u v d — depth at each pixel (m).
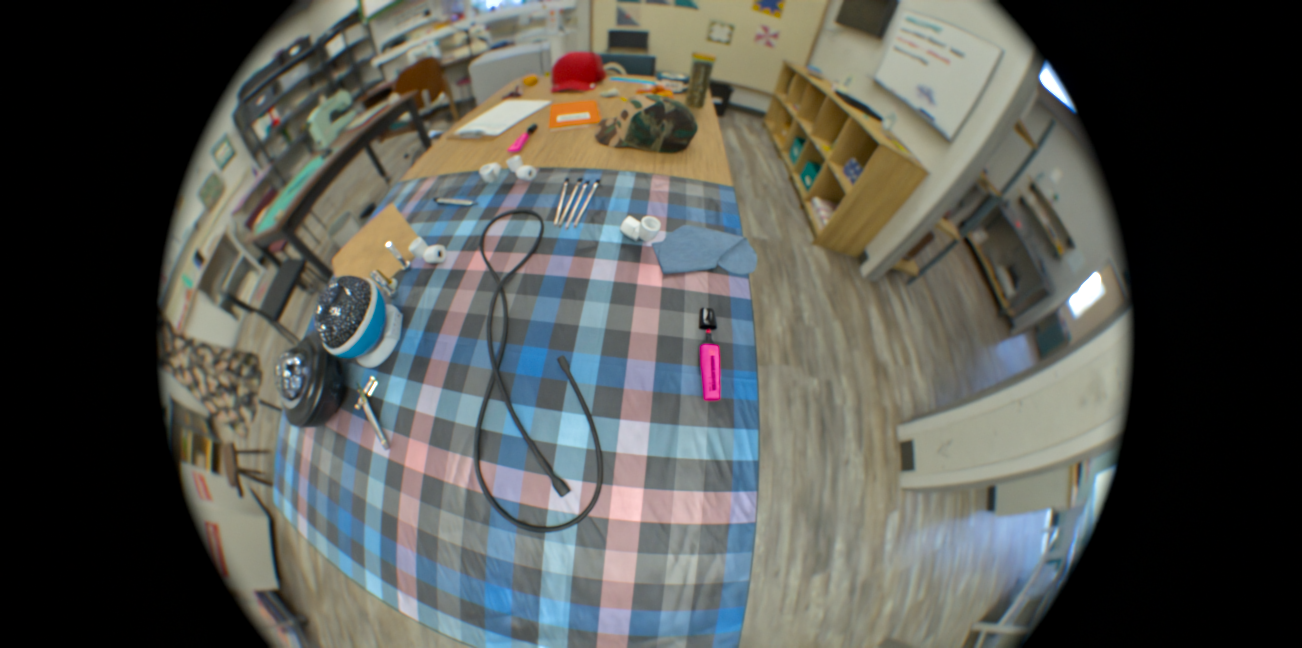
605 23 1.655
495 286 0.403
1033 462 0.275
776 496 0.969
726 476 0.315
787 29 1.451
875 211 1.231
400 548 0.224
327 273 0.906
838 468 1.022
